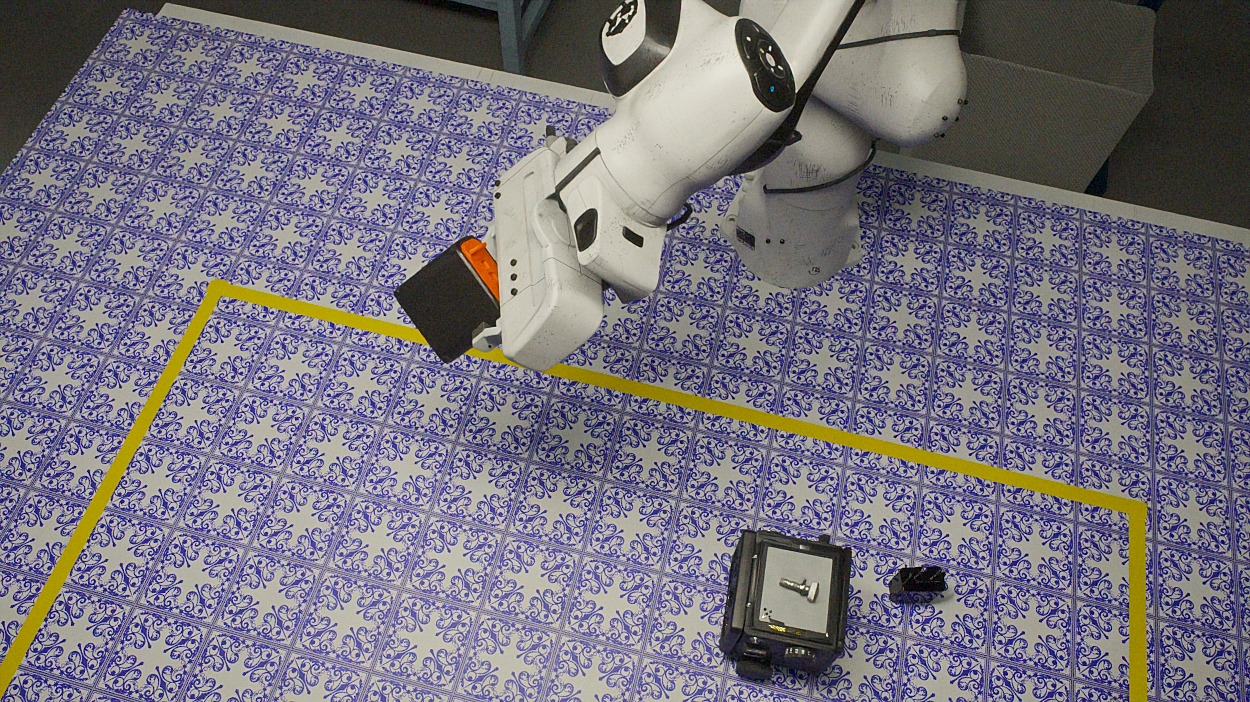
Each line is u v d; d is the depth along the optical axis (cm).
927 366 118.1
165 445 110.3
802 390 116.0
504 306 75.7
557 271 71.3
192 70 139.4
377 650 99.6
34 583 102.0
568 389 115.2
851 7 76.0
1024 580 105.1
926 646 101.3
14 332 117.1
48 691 96.6
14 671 97.5
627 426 113.0
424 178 130.6
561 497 108.5
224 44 142.1
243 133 133.7
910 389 116.5
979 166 206.0
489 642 100.3
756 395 115.5
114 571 102.9
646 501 108.5
